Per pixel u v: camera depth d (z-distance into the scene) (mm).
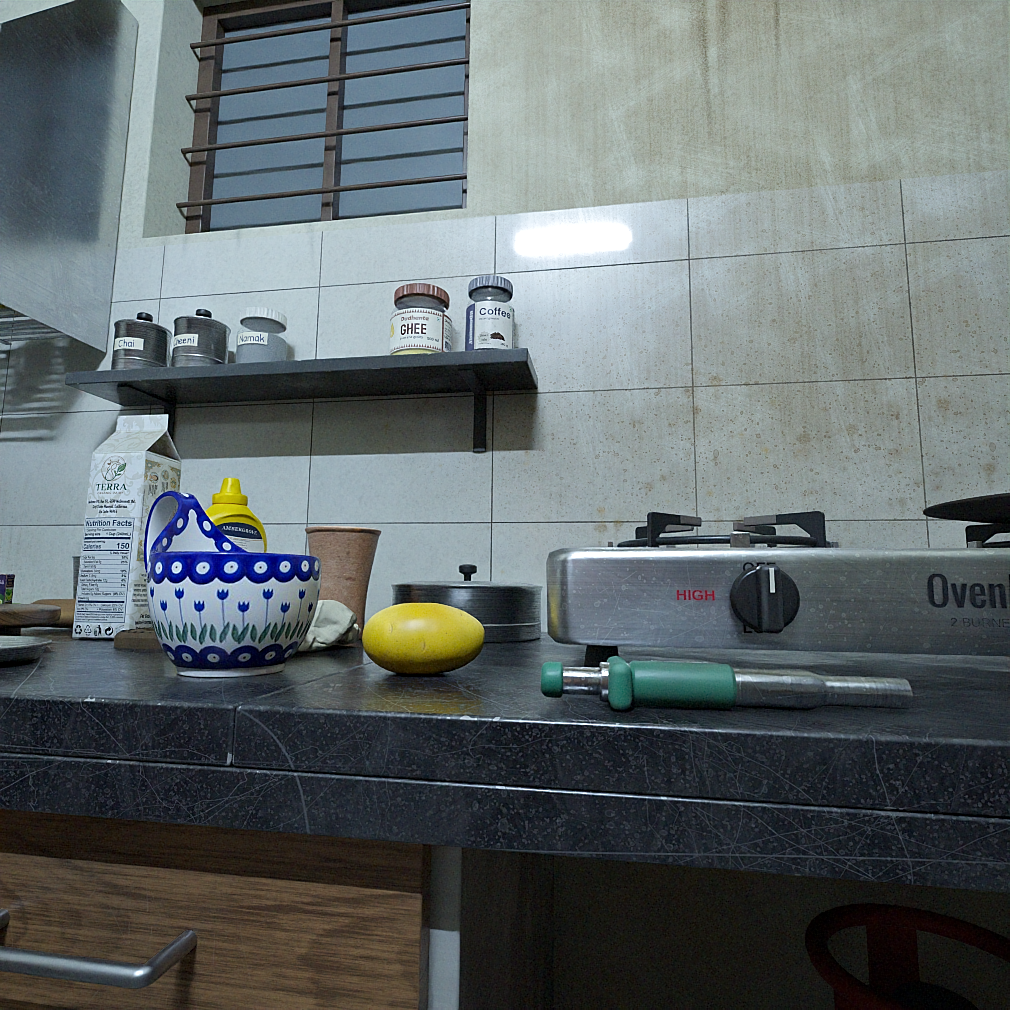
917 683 440
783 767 284
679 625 425
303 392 998
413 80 1241
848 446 884
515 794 303
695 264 955
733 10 999
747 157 963
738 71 984
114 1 1139
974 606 395
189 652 421
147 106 1172
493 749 307
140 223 1140
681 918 841
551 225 1003
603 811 295
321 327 1049
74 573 952
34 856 367
